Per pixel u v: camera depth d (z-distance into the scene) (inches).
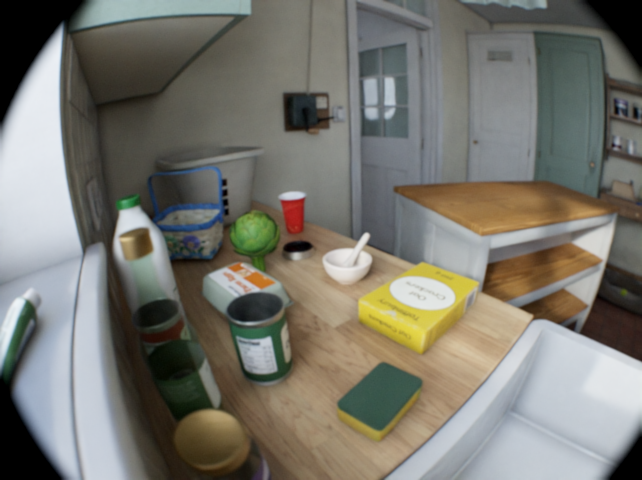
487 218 39.96
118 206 15.21
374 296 20.39
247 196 40.13
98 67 17.31
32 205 9.96
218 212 32.52
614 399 14.10
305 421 13.42
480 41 81.82
